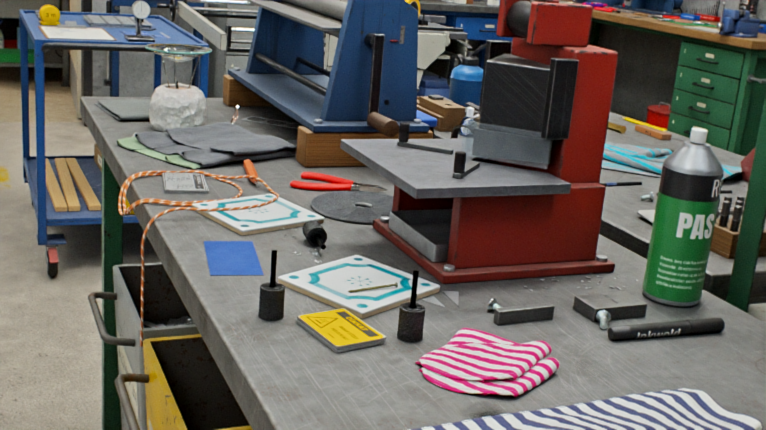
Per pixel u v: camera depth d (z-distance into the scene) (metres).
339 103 1.627
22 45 3.897
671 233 1.096
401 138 1.257
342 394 0.842
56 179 3.789
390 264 1.178
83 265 3.475
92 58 5.544
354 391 0.849
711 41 4.821
